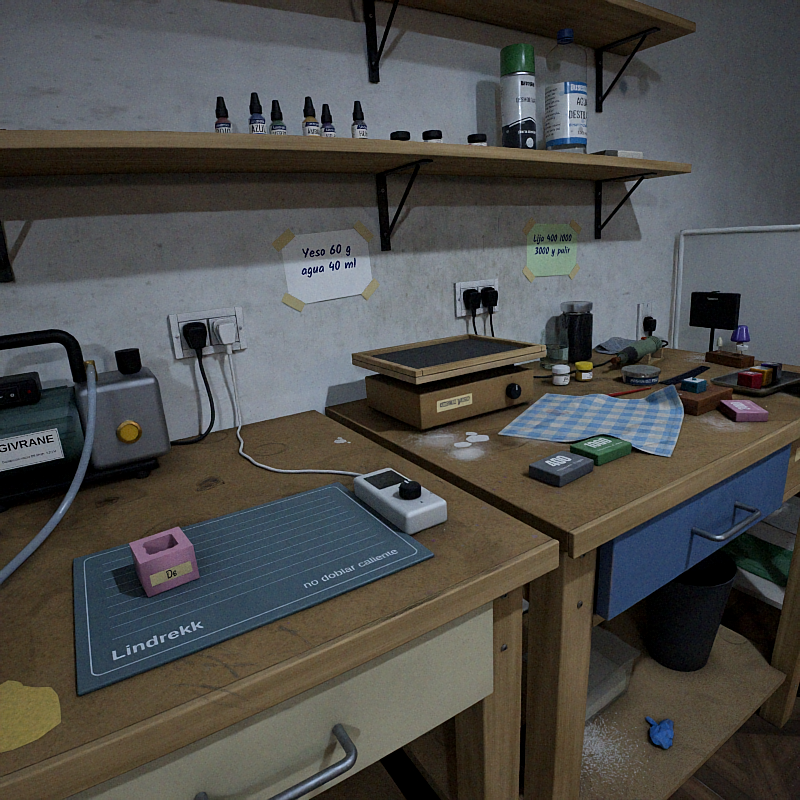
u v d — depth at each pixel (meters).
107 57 0.718
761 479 0.752
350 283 0.993
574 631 0.602
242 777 0.378
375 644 0.408
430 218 1.057
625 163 1.054
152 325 0.827
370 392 0.945
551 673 0.618
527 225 1.193
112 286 0.786
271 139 0.685
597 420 0.831
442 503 0.547
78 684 0.353
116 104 0.737
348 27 0.891
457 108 1.038
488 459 0.714
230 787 0.374
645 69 1.303
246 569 0.486
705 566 1.251
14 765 0.294
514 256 1.193
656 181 1.409
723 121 1.526
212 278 0.861
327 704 0.407
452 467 0.696
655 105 1.349
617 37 1.125
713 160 1.534
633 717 1.089
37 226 0.718
